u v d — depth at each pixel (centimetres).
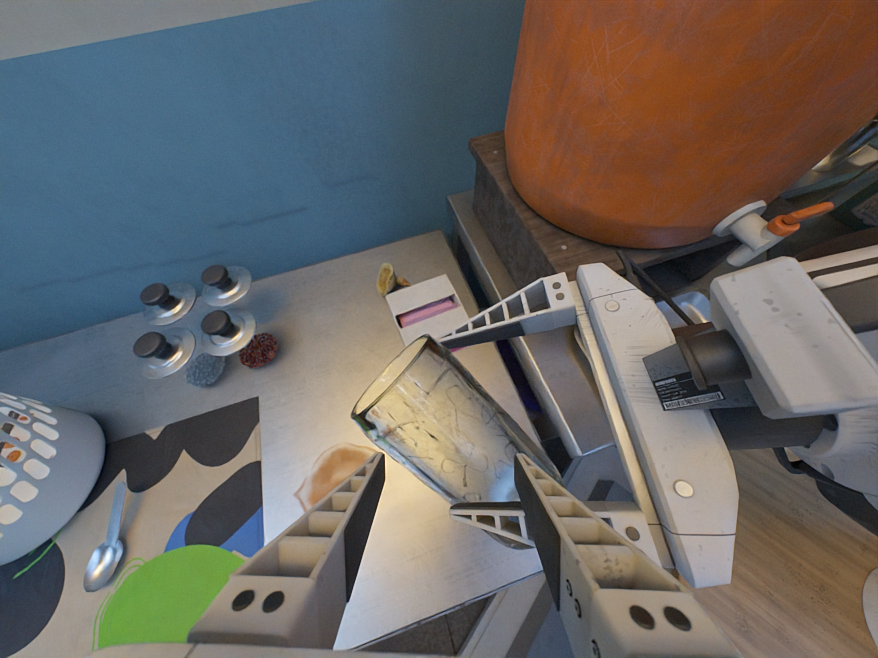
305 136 43.0
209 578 37.4
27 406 38.2
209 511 40.9
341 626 34.6
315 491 41.3
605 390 14.0
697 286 44.0
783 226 24.8
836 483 11.9
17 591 37.8
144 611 36.2
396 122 45.3
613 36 19.9
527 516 11.6
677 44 18.2
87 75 31.5
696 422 10.9
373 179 52.2
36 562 39.1
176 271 55.7
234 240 54.0
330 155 46.4
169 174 41.7
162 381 50.4
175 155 40.0
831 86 17.9
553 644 67.2
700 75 18.8
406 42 37.4
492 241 52.3
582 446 36.9
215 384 49.7
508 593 79.3
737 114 19.7
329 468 42.6
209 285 44.7
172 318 45.3
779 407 6.7
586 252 33.8
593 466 92.3
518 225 38.2
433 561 37.0
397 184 54.6
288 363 50.8
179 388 49.7
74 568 38.6
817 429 10.0
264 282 59.4
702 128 20.9
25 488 43.2
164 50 31.6
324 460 43.2
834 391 6.0
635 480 12.3
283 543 8.2
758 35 16.6
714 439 10.5
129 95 33.7
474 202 55.1
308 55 35.6
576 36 21.7
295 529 8.9
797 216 24.0
